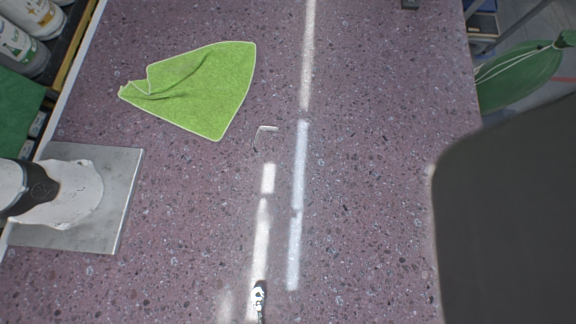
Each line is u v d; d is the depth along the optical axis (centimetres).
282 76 57.7
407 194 49.3
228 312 43.1
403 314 43.0
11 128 82.5
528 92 116.2
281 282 44.5
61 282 44.5
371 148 52.3
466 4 162.7
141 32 61.6
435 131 53.4
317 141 52.8
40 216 39.2
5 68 79.4
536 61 104.9
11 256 45.9
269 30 61.8
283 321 42.7
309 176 50.4
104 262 45.5
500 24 177.4
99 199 47.1
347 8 63.9
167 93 53.4
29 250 46.2
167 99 55.6
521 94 116.8
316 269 45.2
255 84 57.0
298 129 53.6
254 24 62.4
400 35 61.3
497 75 116.8
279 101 55.7
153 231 47.2
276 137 53.0
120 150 50.6
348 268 45.2
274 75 57.8
